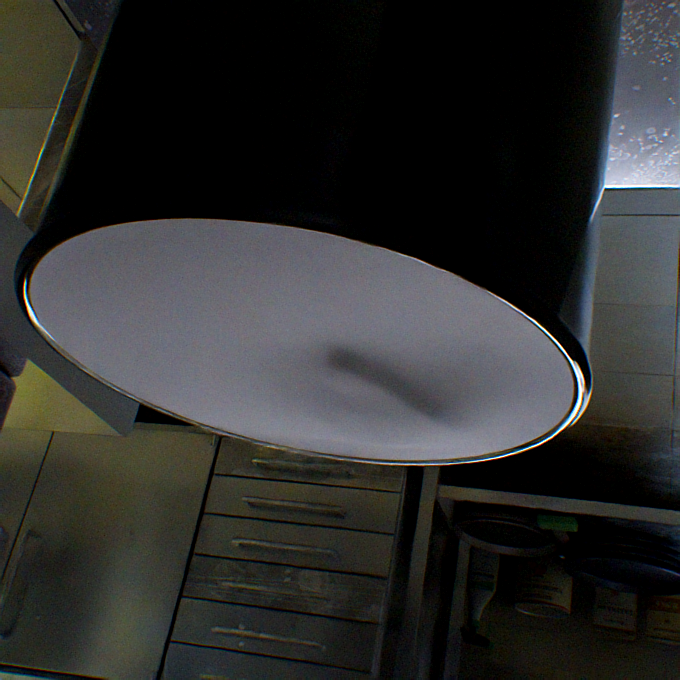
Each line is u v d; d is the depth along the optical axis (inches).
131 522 107.02
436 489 105.23
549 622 121.78
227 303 5.19
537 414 5.88
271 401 6.25
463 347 5.32
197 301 5.24
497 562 118.08
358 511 101.26
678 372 90.44
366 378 5.59
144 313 5.51
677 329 83.56
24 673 103.08
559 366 5.30
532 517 105.45
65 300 5.65
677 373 90.65
